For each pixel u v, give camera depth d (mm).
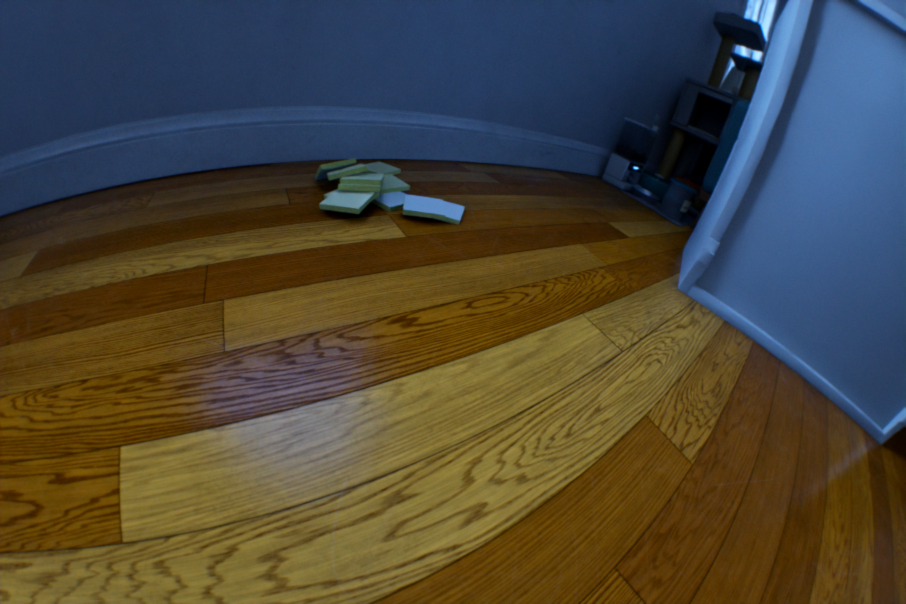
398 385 290
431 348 338
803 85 311
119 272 286
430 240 524
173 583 100
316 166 708
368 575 154
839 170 317
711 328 514
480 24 727
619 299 512
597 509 221
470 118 918
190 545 126
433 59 739
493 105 927
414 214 560
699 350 445
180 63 419
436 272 453
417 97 791
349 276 402
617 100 1190
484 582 165
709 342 472
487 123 955
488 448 257
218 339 270
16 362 130
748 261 505
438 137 888
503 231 617
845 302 366
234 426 210
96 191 420
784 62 310
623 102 1216
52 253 255
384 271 428
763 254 478
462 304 409
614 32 944
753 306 520
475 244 547
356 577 151
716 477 253
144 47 345
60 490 94
